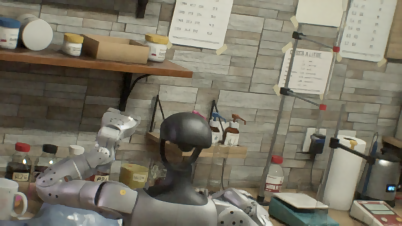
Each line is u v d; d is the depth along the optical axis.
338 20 3.988
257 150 3.958
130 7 3.527
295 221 3.545
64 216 3.106
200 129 2.707
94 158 2.851
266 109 3.930
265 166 3.998
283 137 4.005
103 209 2.720
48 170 2.849
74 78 3.486
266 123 3.942
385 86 4.207
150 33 3.588
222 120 3.839
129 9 3.527
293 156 4.051
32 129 3.456
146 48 3.399
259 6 3.796
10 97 3.383
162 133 2.754
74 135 3.542
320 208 3.602
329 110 4.090
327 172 3.820
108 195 2.729
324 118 4.085
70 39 3.266
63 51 3.281
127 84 3.584
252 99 3.882
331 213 3.845
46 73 3.430
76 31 3.444
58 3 3.388
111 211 2.719
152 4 3.568
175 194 2.732
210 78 3.766
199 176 3.847
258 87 3.883
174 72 3.427
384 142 4.264
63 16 3.408
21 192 3.296
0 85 3.358
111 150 2.866
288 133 4.011
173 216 2.725
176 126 2.708
